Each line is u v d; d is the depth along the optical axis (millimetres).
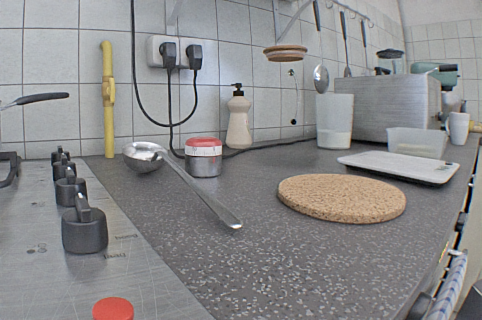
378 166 340
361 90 650
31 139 594
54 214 268
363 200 235
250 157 572
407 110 511
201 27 721
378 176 344
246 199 315
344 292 123
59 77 606
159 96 691
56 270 167
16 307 125
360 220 205
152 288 150
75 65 617
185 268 180
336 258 162
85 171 460
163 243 219
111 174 463
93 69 631
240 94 694
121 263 179
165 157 376
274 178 397
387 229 183
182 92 712
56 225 242
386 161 364
